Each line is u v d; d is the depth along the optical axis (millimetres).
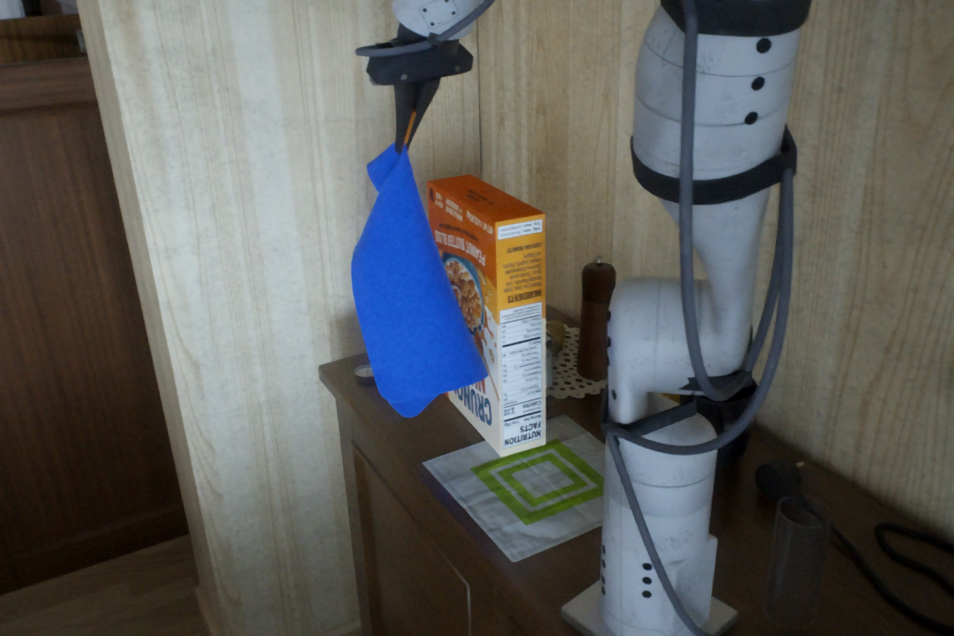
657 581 724
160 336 1504
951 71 792
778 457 1038
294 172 1445
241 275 1463
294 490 1673
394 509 1214
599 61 1239
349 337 1612
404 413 1060
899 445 938
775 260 558
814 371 1019
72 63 1555
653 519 698
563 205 1408
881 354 931
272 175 1428
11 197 1595
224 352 1498
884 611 804
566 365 1270
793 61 478
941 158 820
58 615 1998
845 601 817
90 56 1452
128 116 1286
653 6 1116
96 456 1855
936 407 887
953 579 839
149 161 1323
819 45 909
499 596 929
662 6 480
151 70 1279
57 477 1829
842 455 1011
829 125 921
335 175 1483
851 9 867
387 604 1362
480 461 1047
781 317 506
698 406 973
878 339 930
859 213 914
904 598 818
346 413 1287
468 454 1061
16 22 2429
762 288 1062
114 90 1278
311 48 1385
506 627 932
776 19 444
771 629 787
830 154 929
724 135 487
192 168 1359
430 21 734
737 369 636
